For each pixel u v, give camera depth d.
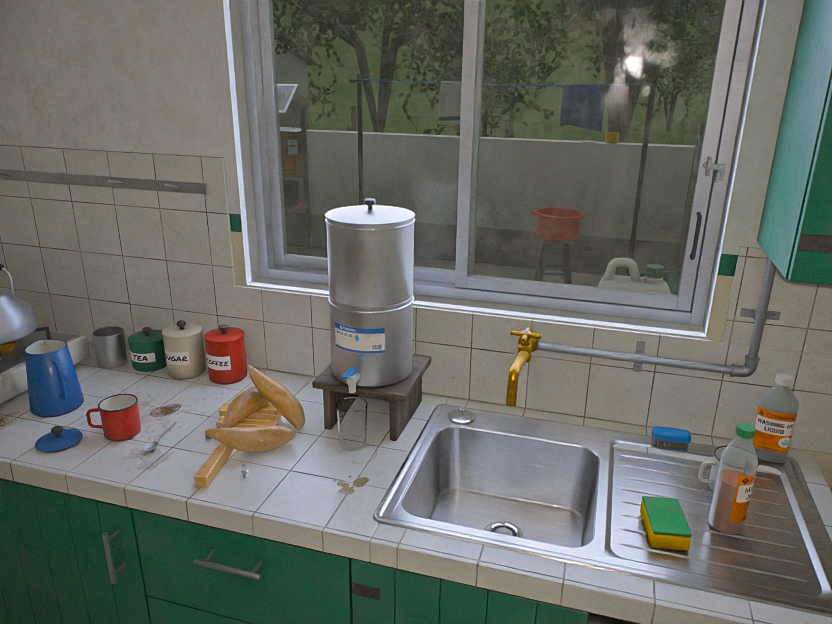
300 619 1.354
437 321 1.692
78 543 1.480
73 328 2.067
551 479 1.574
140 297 1.948
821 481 1.414
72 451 1.486
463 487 1.650
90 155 1.830
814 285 1.405
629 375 1.591
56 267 2.003
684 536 1.193
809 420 1.503
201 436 1.553
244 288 1.830
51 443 1.489
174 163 1.761
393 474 1.418
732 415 1.551
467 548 1.202
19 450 1.487
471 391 1.732
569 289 1.653
